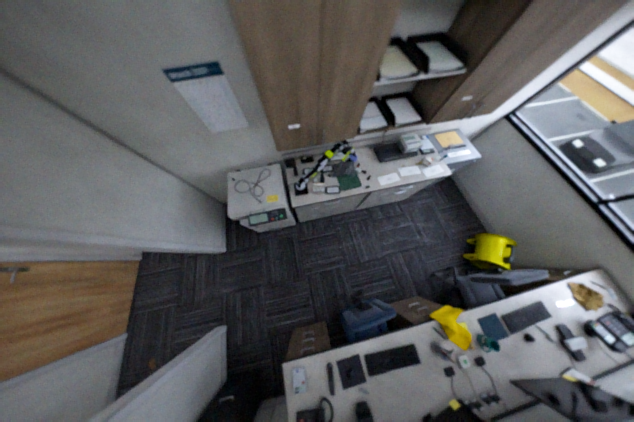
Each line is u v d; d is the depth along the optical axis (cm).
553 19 64.2
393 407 103.1
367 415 97.6
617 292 126.4
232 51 77.1
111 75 74.9
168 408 102.8
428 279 200.1
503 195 196.6
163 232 128.8
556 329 117.8
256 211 143.5
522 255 189.0
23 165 66.2
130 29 63.1
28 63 64.5
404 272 203.9
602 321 116.9
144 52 70.3
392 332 120.1
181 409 111.1
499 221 206.1
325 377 109.9
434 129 176.2
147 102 89.4
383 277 202.0
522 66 83.5
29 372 114.0
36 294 126.2
